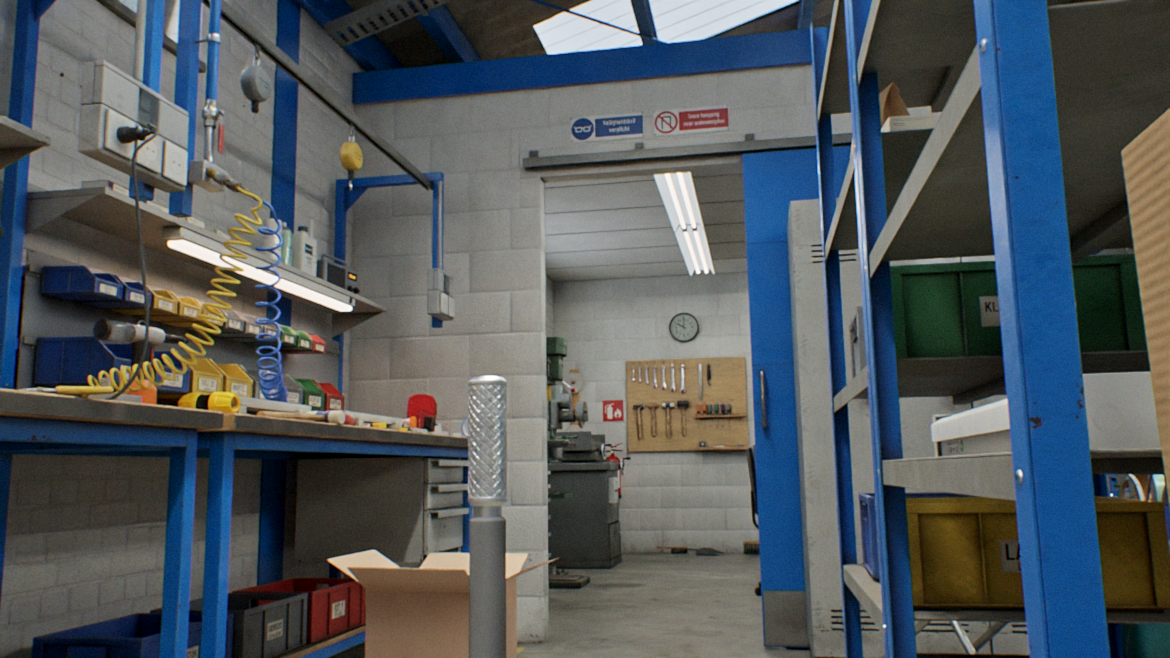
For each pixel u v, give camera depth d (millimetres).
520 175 4488
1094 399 749
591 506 7362
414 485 3611
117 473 2859
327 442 2725
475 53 5259
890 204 1969
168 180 2177
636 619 4771
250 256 3099
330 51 4452
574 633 4388
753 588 5931
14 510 2460
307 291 3491
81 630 2468
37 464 2542
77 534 2679
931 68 2155
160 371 2187
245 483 3561
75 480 2680
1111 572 1476
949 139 852
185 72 2372
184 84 2367
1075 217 1254
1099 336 1530
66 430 1704
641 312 8976
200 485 3271
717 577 6566
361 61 4721
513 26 5216
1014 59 676
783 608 3933
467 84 4565
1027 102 670
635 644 4085
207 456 3162
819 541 3487
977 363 1546
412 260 4526
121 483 2870
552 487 7440
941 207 1194
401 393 4436
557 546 7365
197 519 3251
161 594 3042
